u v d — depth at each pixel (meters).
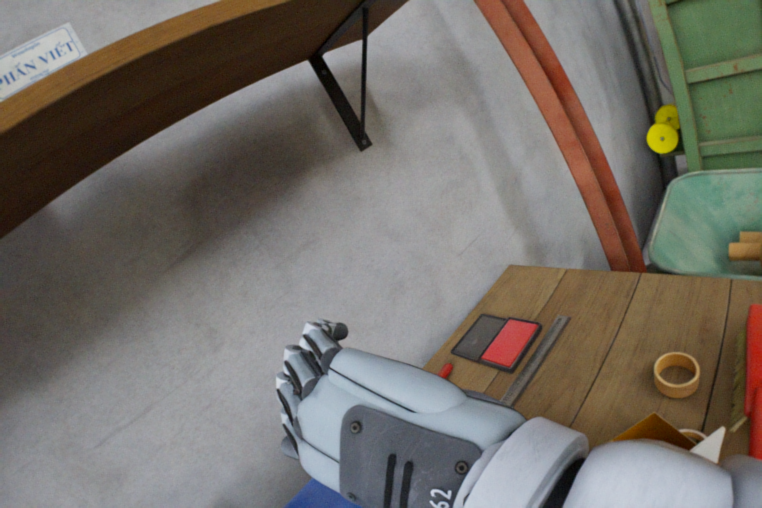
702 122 1.060
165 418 0.446
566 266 1.084
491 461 0.065
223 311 0.498
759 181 0.812
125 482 0.405
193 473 0.466
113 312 0.406
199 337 0.477
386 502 0.080
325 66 0.516
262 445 0.534
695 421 0.297
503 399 0.487
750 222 0.864
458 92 0.763
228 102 0.484
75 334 0.376
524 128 0.921
